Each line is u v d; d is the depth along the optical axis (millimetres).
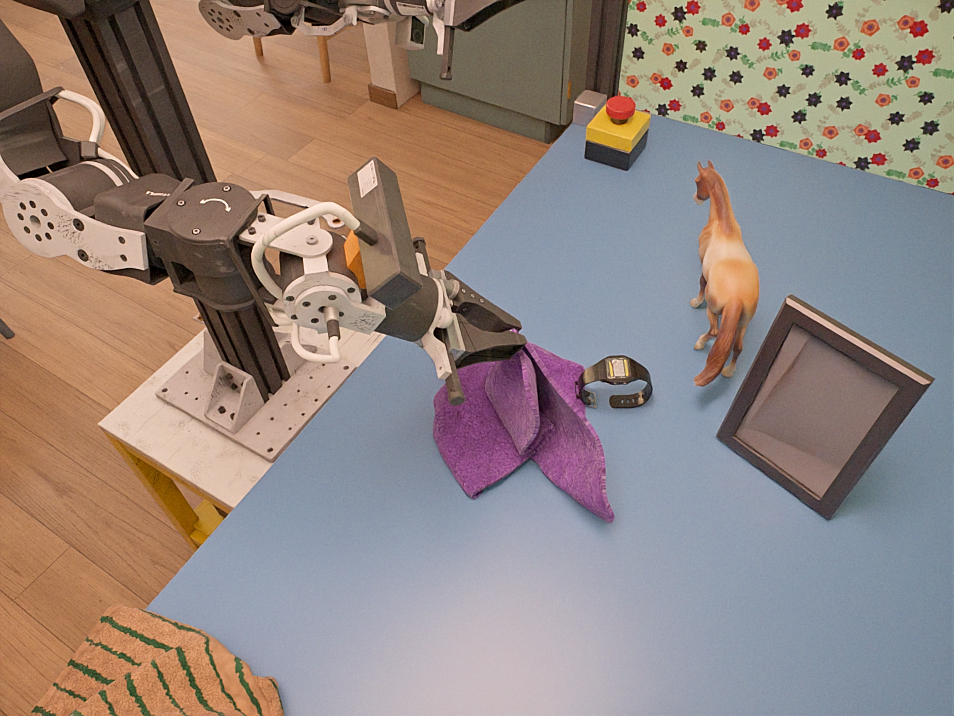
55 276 2031
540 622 649
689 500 719
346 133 2418
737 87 1044
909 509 705
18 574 1481
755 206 993
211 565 694
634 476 738
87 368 1817
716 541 691
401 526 712
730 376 807
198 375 1162
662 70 1084
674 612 651
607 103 1021
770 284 900
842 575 667
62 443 1678
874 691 604
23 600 1446
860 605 649
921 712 593
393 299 506
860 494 717
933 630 634
